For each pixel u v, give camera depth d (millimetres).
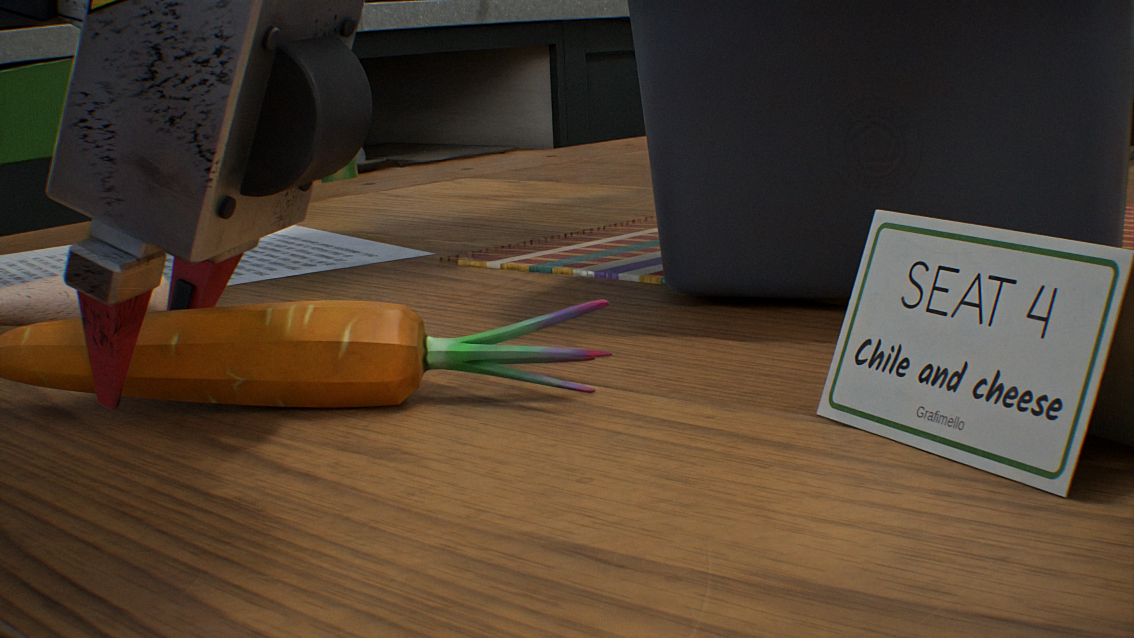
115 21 372
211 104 369
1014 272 349
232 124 371
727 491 338
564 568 295
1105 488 324
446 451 379
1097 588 267
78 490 354
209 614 275
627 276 610
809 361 459
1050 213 494
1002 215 500
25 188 2082
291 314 419
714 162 534
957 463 349
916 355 371
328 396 420
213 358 416
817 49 510
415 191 967
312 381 416
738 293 544
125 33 372
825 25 506
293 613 275
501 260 659
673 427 393
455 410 419
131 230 385
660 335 505
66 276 384
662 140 538
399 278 639
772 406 409
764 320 522
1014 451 335
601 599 278
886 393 377
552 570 294
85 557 306
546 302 571
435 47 2674
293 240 768
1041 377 334
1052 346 333
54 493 351
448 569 297
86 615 274
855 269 523
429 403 428
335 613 275
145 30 370
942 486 333
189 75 369
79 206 388
